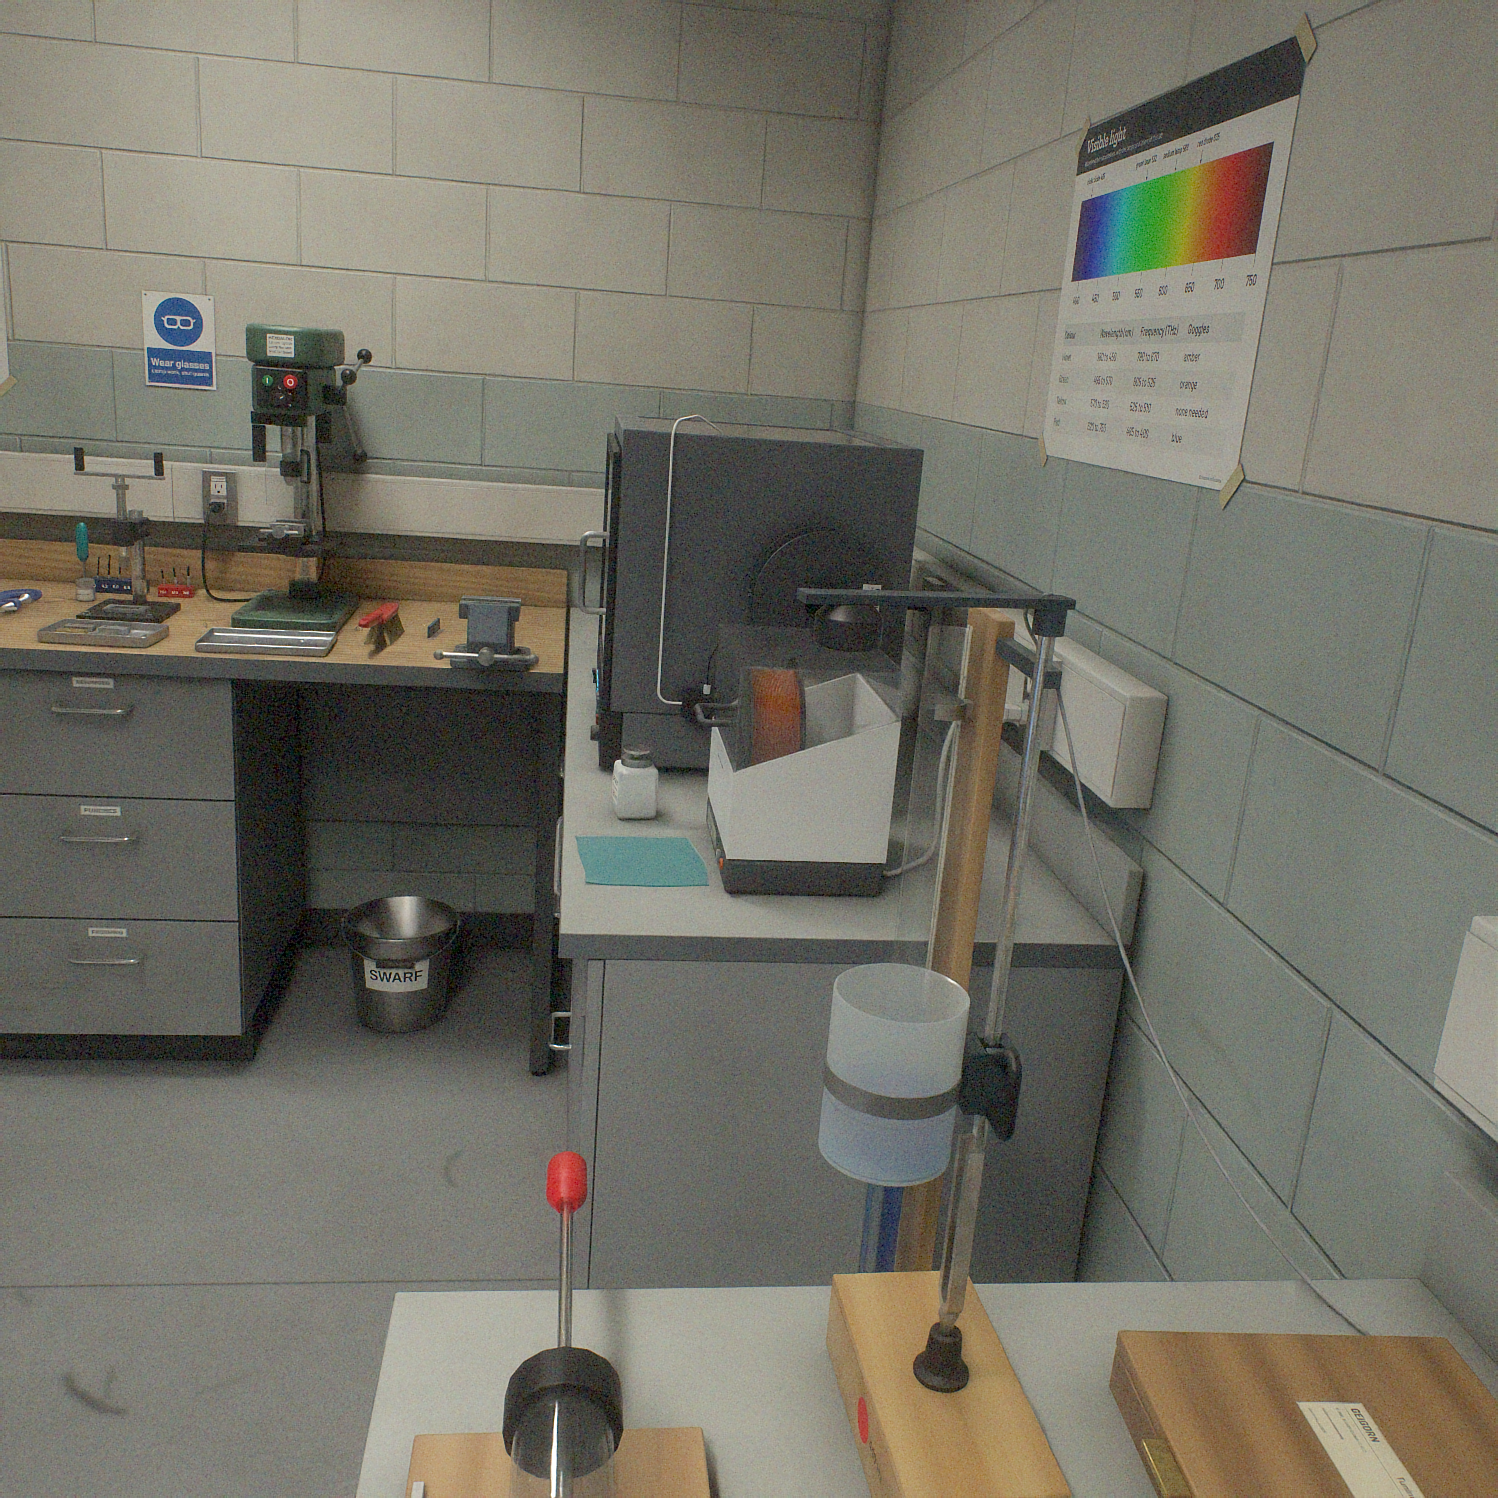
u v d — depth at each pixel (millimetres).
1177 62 1537
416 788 3339
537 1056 2903
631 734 2010
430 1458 737
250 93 2909
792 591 1899
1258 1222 987
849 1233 1615
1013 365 2072
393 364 3094
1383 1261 1075
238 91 2905
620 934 1474
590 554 3265
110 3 2833
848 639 1013
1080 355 1793
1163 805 1497
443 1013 3160
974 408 2267
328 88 2923
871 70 3038
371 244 3019
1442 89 1058
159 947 2718
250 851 2796
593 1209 1565
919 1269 1394
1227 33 1419
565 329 3116
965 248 2357
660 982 1495
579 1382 672
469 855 3441
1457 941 1001
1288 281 1277
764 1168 1576
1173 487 1504
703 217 3083
